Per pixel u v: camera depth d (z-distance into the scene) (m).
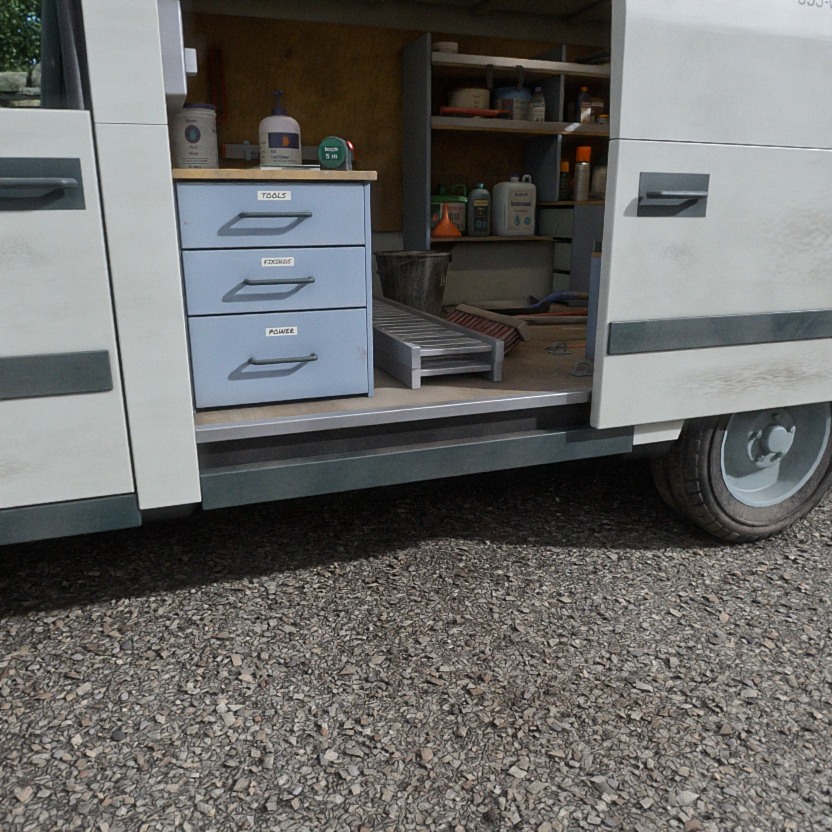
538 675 1.567
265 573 2.014
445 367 1.831
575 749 1.352
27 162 1.224
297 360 1.573
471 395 1.721
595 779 1.267
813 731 1.388
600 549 2.146
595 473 2.771
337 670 1.587
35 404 1.334
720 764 1.307
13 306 1.278
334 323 1.620
